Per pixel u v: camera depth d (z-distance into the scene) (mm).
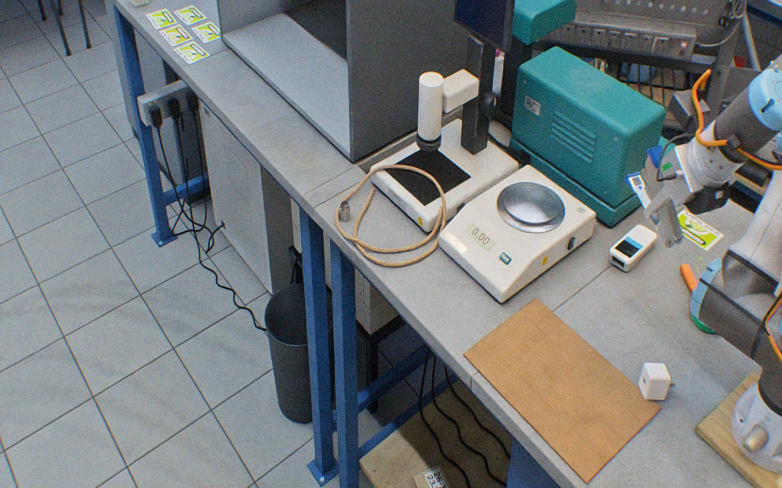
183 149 3068
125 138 3559
